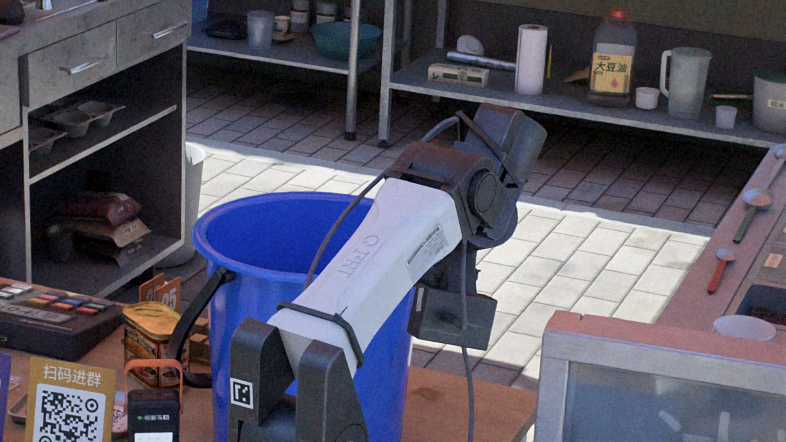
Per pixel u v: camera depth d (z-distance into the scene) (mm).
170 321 2121
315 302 1304
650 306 4786
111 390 1850
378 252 1335
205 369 2183
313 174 5713
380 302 1331
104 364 2183
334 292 1308
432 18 6463
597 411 1720
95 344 2227
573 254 5135
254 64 6808
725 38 6066
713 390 1679
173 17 4419
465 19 6414
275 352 1296
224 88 6624
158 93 4603
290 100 6515
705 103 5877
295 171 5733
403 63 6472
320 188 5584
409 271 1357
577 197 5624
